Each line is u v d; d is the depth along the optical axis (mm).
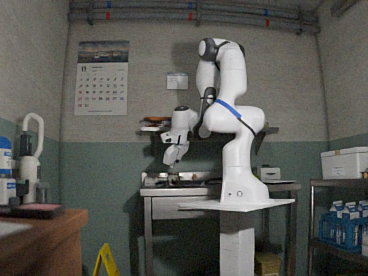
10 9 1129
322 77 2385
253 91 2293
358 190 1894
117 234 2038
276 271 1733
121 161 2110
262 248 2106
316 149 2296
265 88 2309
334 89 2213
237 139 1209
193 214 1607
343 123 2103
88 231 2016
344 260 1968
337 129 2185
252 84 2300
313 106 2342
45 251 318
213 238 2112
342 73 2089
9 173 981
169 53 2255
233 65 1213
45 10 1604
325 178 1624
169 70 2237
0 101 1125
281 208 2199
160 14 2196
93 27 2214
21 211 418
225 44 1297
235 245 1128
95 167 2082
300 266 2157
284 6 2401
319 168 2279
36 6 1447
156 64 2231
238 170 1166
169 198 1604
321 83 2380
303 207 2221
